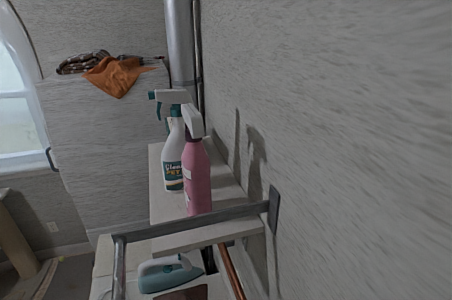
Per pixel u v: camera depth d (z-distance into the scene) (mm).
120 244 371
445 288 180
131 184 1248
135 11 1470
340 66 244
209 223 433
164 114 1136
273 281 500
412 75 171
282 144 383
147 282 916
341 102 250
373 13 193
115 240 389
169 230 413
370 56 205
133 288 954
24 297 1768
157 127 1154
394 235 203
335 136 266
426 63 161
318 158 301
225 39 589
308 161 322
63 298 1741
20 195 1749
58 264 1993
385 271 217
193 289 923
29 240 1937
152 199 589
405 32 171
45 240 1981
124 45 1537
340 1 226
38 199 1805
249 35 450
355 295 260
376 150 214
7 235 1667
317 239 325
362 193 237
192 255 1109
